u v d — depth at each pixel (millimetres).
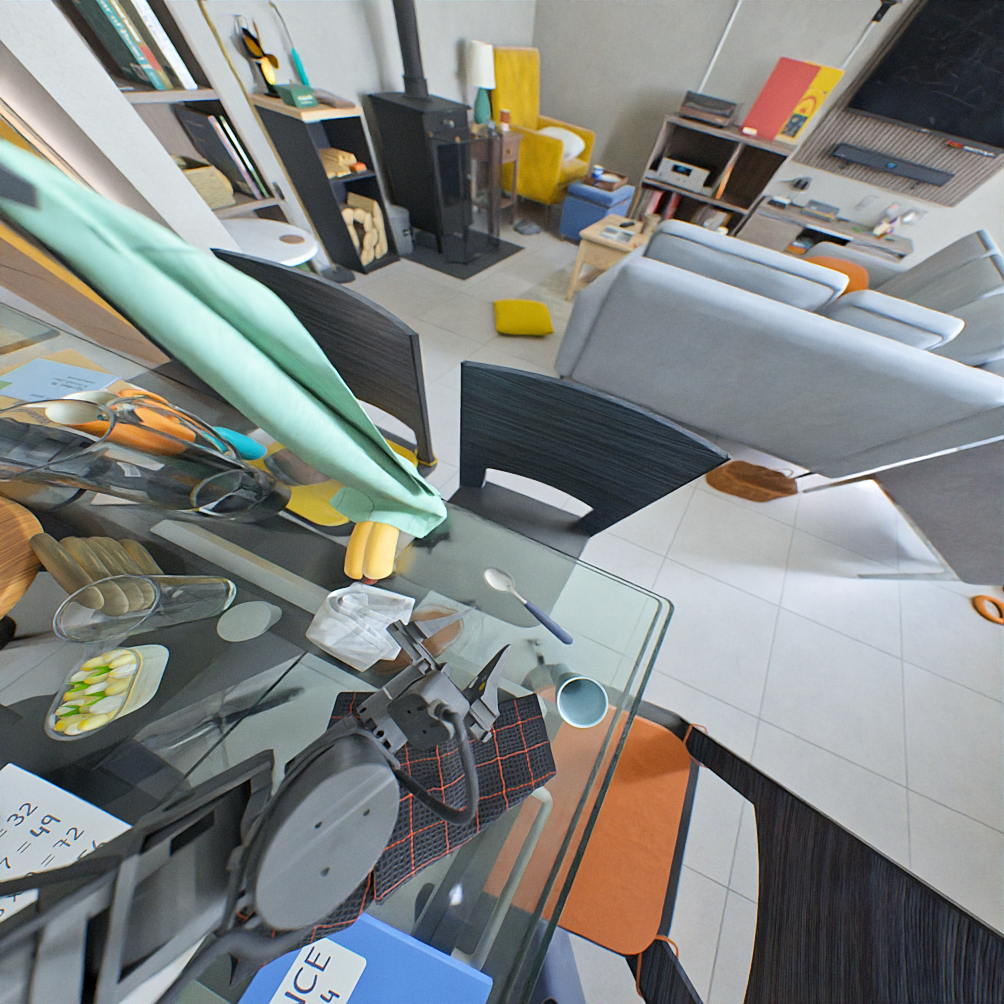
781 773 905
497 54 1851
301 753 187
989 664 1161
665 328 1044
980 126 1706
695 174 2189
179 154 1201
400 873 235
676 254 934
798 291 890
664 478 450
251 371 140
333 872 124
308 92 1254
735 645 1075
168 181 610
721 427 1346
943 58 1586
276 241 1043
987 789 952
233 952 107
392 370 526
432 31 1645
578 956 686
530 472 629
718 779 879
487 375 402
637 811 477
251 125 1337
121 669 265
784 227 2228
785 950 343
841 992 302
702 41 1864
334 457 215
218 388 147
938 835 879
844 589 1244
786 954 341
